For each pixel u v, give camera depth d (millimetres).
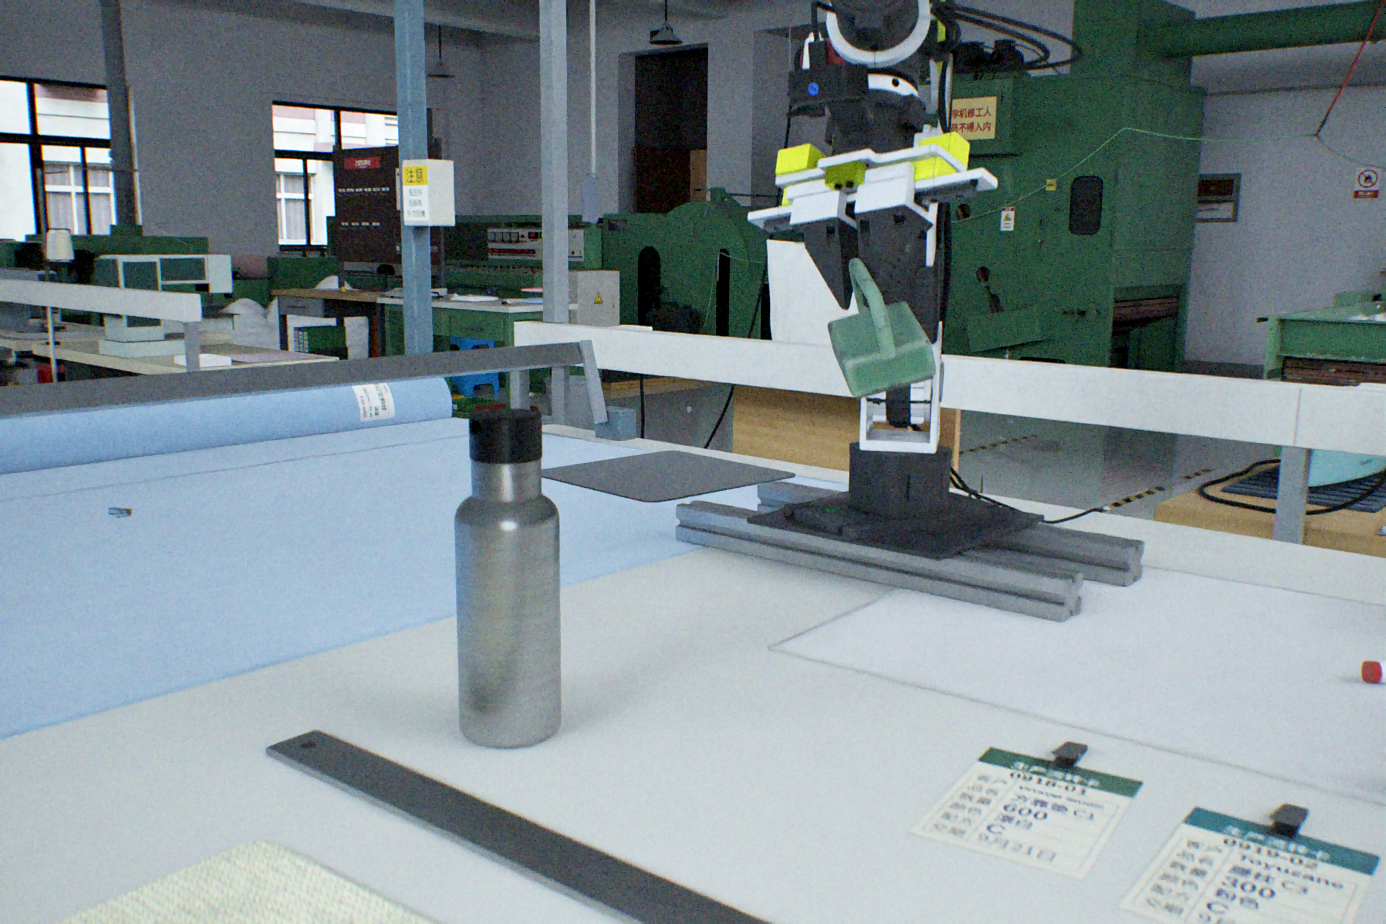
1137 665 1003
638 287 11548
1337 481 1927
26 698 912
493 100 16951
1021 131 8809
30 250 9245
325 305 7839
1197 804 761
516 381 2690
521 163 16733
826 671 986
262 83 14712
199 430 1948
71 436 1807
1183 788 783
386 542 1379
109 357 4219
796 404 2561
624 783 782
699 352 2326
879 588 1219
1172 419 1747
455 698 922
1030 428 7839
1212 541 1421
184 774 789
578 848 689
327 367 1713
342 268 8461
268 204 14961
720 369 2296
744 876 670
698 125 16139
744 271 10270
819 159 930
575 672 979
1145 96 8569
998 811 746
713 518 1358
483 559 806
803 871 676
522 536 805
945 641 1057
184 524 1454
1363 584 1250
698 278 10616
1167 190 9056
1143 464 6632
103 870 670
